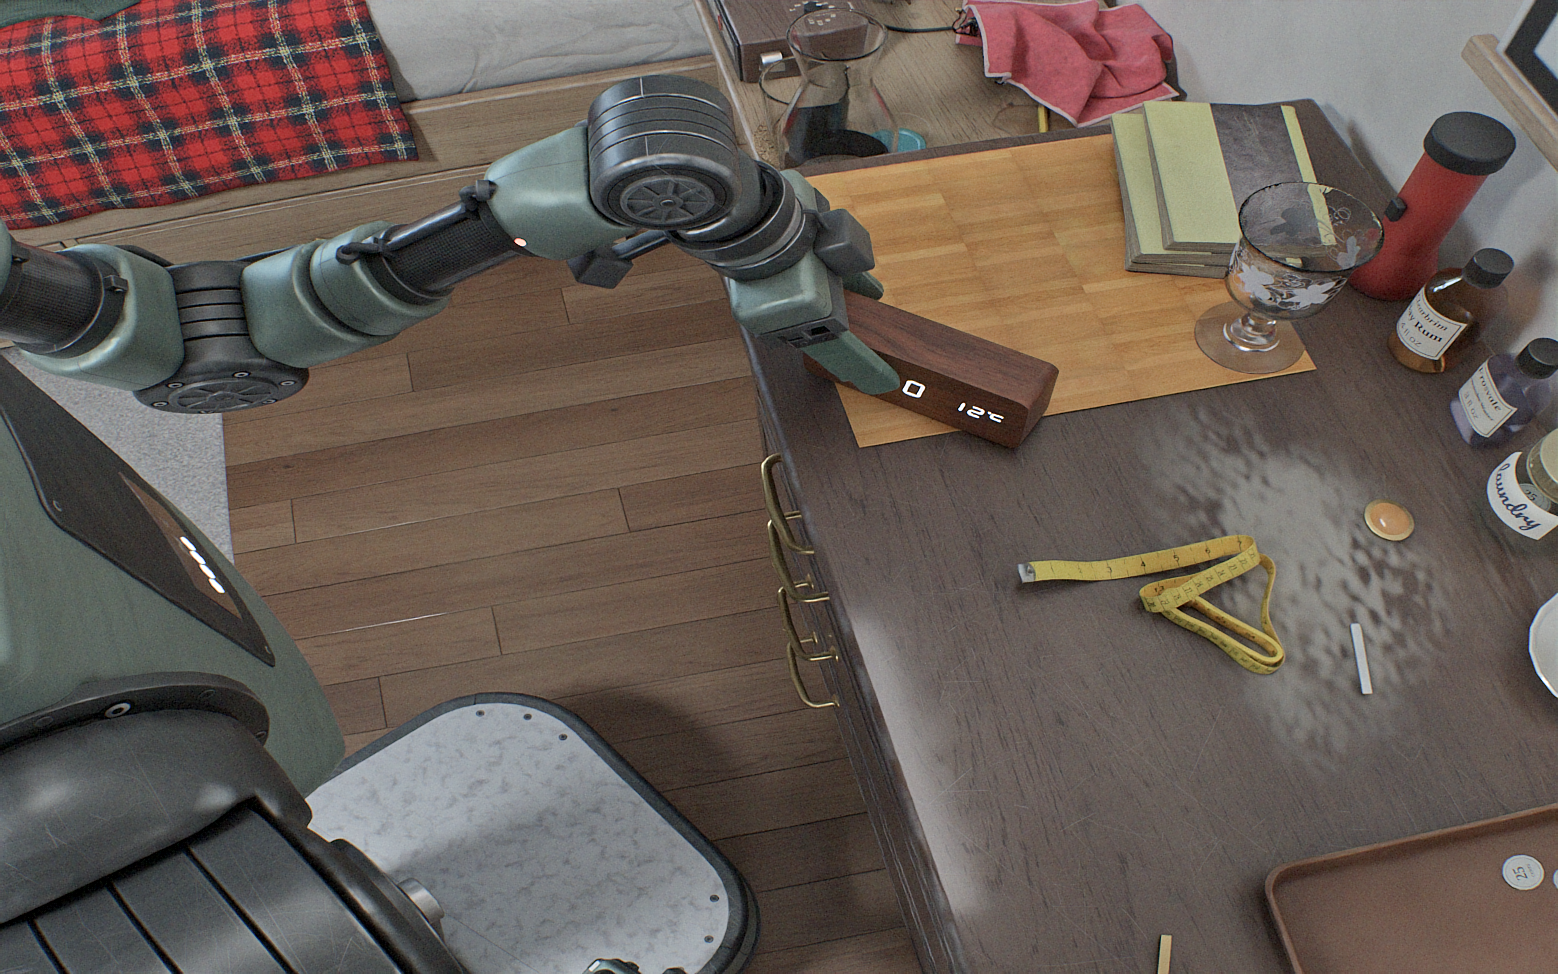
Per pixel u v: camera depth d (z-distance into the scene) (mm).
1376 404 903
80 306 664
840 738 1647
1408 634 816
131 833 305
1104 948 722
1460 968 705
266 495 1835
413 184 1796
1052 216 989
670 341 1959
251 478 1849
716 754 1639
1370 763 773
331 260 722
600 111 650
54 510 346
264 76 1556
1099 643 817
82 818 300
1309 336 933
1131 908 733
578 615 1737
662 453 1861
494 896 1305
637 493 1829
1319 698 795
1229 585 835
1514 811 755
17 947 285
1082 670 808
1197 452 885
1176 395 909
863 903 1541
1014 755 781
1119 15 1374
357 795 1360
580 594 1752
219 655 429
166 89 1542
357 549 1790
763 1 1311
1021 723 791
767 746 1643
